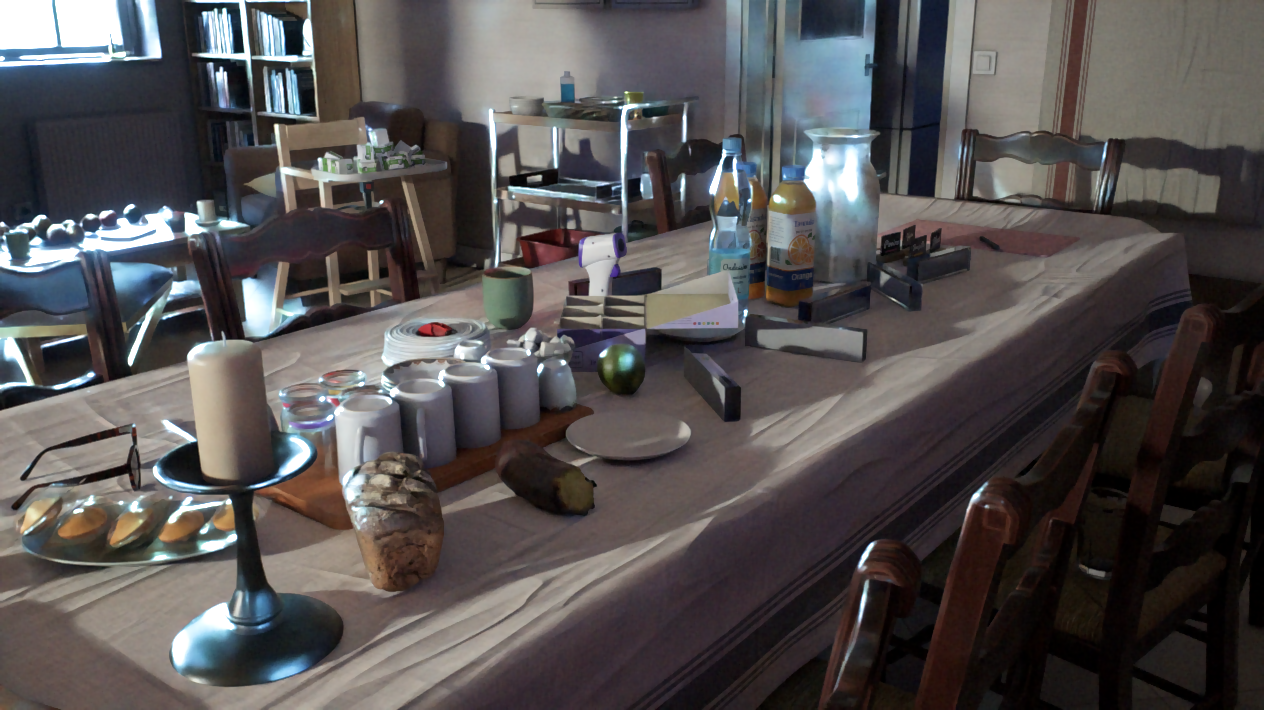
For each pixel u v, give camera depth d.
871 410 1.556
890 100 5.621
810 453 1.403
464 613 1.072
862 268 2.318
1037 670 1.328
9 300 1.688
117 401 1.617
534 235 5.176
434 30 5.660
